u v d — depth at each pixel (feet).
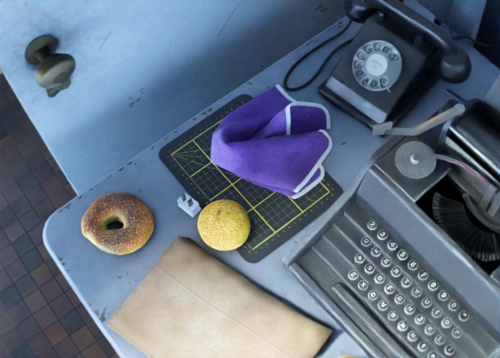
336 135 3.315
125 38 3.329
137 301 2.863
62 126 3.465
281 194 3.153
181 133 3.387
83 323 5.337
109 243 2.999
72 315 5.380
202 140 3.345
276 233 3.048
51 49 3.019
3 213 5.952
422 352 2.569
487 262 2.821
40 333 5.300
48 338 5.273
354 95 3.309
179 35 3.593
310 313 2.839
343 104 3.358
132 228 3.015
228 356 2.699
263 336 2.739
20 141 6.375
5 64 2.898
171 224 3.120
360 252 2.792
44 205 5.971
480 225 2.921
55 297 5.476
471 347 2.500
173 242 3.002
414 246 2.616
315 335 2.696
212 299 2.846
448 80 3.172
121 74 3.501
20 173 6.175
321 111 3.359
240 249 3.018
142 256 3.041
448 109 2.634
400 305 2.661
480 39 4.100
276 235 3.043
